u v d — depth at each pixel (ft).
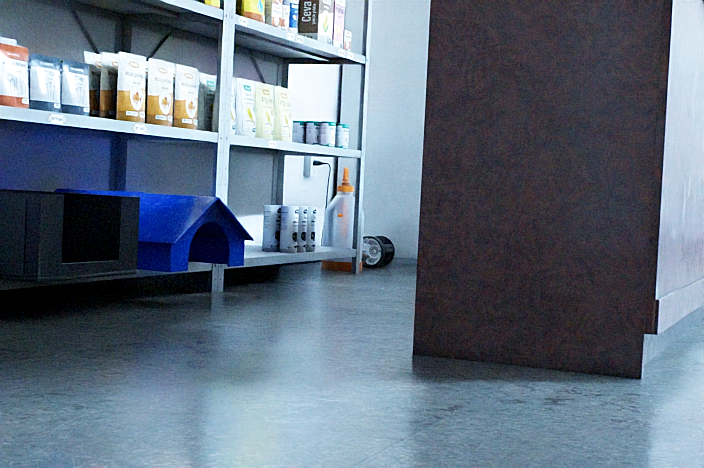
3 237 8.624
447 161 7.901
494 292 7.784
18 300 10.219
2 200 8.622
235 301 11.027
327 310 10.622
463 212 7.861
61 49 11.390
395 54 17.204
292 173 16.335
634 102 7.394
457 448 5.156
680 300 8.340
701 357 8.614
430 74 7.939
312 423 5.546
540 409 6.197
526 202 7.686
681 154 8.107
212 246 11.390
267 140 12.751
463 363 7.732
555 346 7.625
